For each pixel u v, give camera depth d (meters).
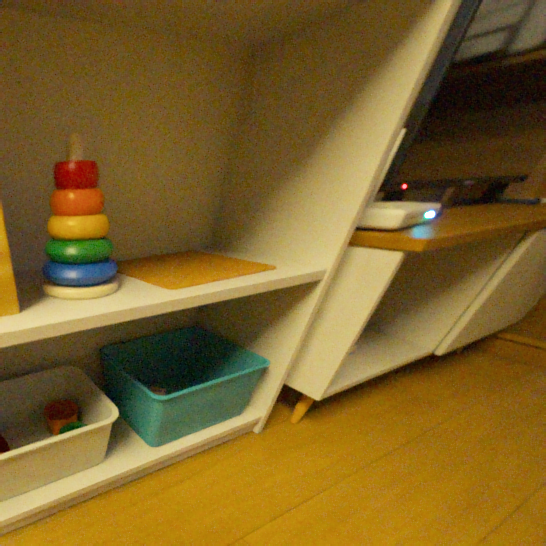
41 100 0.449
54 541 0.545
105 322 0.383
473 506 0.576
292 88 0.492
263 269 0.515
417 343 0.841
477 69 0.559
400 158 0.607
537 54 0.604
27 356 0.678
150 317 0.767
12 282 0.355
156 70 0.489
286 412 0.826
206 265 0.554
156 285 0.464
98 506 0.602
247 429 0.757
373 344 0.849
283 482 0.635
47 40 0.417
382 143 0.419
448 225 0.554
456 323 0.767
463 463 0.661
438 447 0.702
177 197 0.622
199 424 0.665
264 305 0.643
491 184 0.802
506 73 0.597
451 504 0.581
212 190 0.647
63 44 0.426
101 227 0.388
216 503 0.599
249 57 0.535
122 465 0.610
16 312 0.377
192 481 0.645
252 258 0.607
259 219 0.601
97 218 0.383
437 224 0.570
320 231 0.514
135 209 0.599
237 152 0.602
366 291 0.537
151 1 0.381
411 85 0.382
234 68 0.536
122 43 0.453
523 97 0.659
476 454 0.681
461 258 0.728
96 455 0.586
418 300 0.815
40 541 0.546
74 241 0.390
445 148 0.642
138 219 0.613
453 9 0.346
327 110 0.461
